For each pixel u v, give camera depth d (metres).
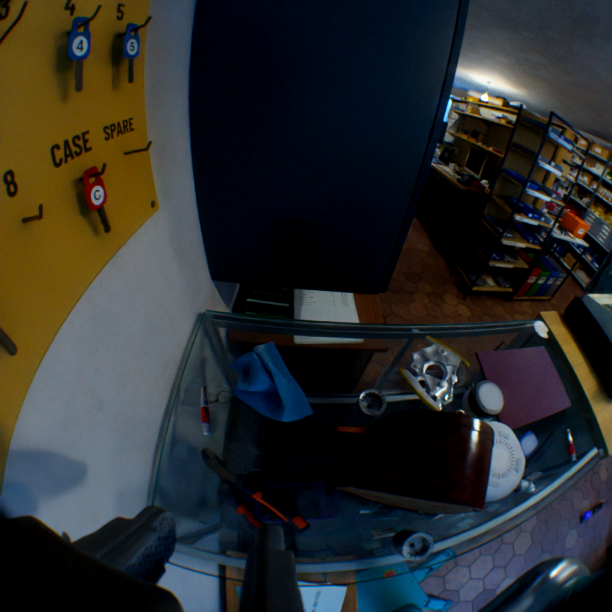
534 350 0.490
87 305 0.166
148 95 0.209
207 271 0.527
